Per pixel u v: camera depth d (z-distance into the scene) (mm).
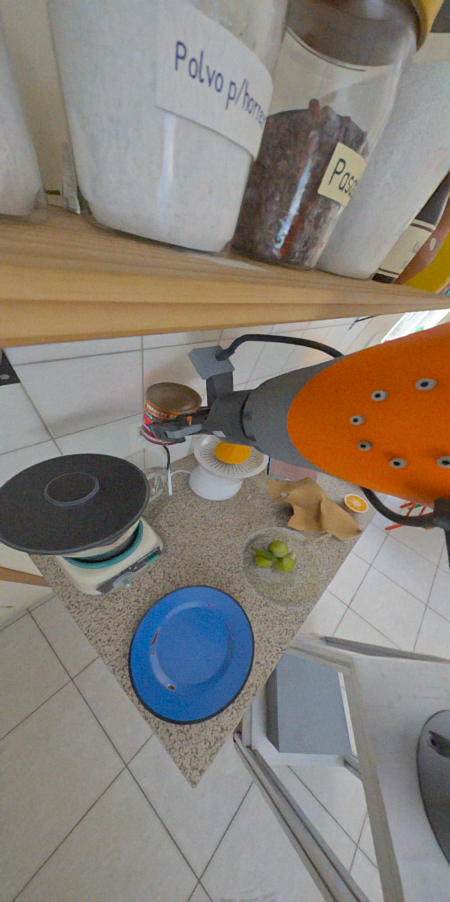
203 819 750
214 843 724
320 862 444
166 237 117
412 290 353
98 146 94
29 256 60
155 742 838
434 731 438
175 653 411
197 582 501
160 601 451
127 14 71
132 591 466
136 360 343
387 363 107
